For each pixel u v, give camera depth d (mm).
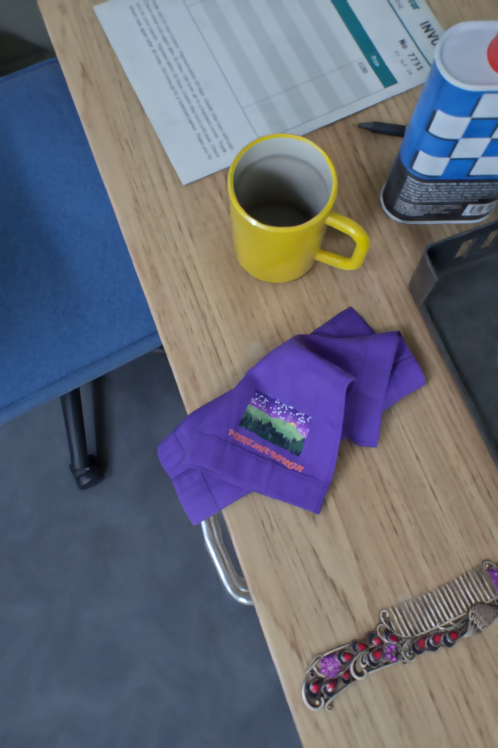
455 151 466
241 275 546
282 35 616
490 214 562
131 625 1145
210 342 528
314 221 454
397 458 503
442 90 418
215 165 574
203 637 1141
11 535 1186
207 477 488
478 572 480
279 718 1107
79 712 1106
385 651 461
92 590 1160
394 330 533
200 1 625
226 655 1133
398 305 540
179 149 579
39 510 1199
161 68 603
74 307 820
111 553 1179
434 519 490
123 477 1218
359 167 577
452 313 534
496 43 401
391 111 594
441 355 522
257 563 479
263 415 501
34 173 870
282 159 498
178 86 598
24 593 1158
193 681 1121
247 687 1120
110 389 1267
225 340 529
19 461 1224
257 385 507
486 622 466
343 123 590
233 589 574
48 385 802
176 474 510
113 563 1174
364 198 569
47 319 815
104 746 1093
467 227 562
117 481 1216
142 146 580
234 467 484
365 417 499
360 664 459
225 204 565
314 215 538
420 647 462
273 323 534
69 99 910
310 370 476
